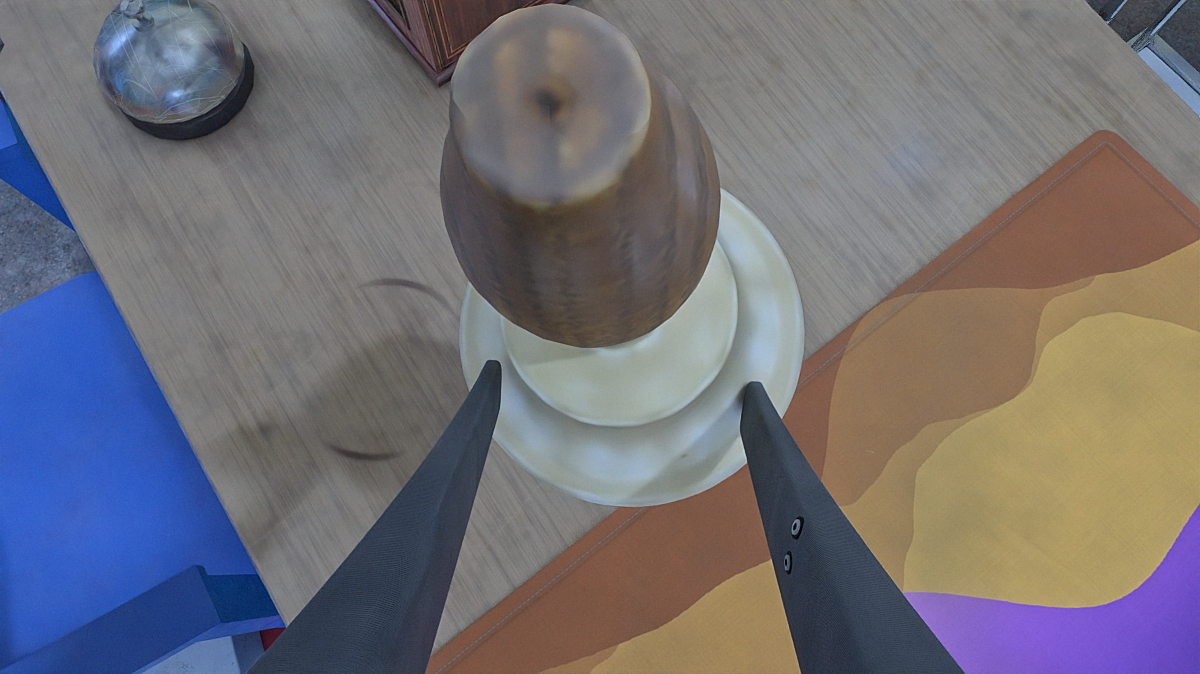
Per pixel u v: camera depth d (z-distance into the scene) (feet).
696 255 0.243
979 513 1.563
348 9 1.882
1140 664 1.489
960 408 1.620
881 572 0.393
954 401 1.624
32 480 3.144
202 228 1.726
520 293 0.230
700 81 1.835
